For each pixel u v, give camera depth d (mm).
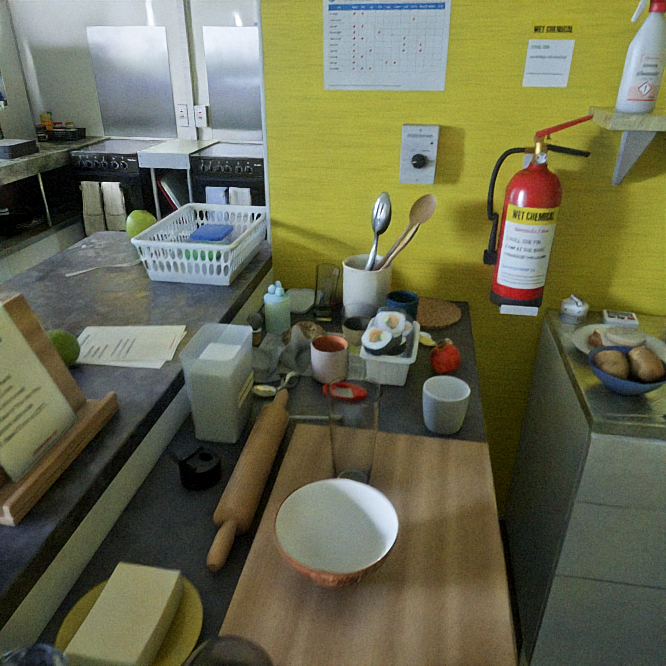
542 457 1444
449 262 1535
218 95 4033
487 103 1341
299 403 1114
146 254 1384
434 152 1369
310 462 911
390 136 1411
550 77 1294
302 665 611
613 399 1135
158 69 4018
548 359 1464
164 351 1091
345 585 644
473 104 1347
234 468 880
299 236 1571
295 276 1628
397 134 1406
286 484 865
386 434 978
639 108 1171
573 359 1281
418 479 877
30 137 4243
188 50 3899
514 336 1602
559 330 1413
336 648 629
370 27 1308
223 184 3697
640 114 1142
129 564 703
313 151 1459
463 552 750
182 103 4106
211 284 1406
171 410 1010
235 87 3989
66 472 783
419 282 1575
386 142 1419
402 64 1332
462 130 1378
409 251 1539
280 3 1316
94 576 747
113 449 828
